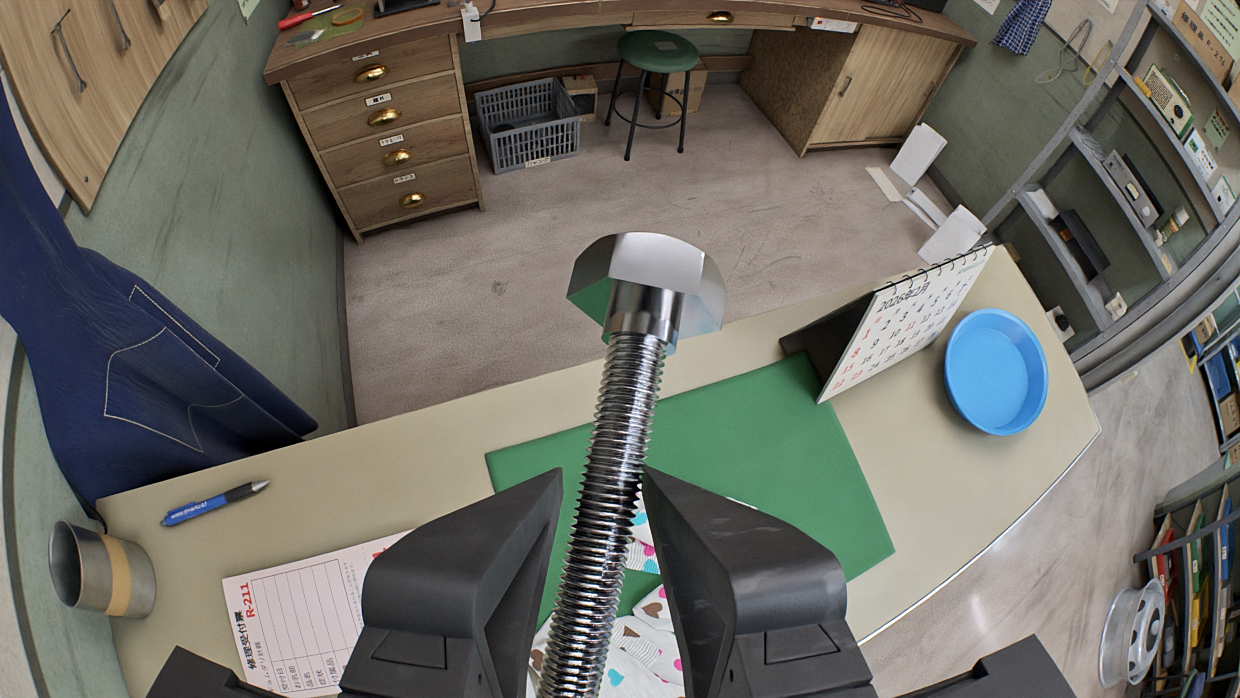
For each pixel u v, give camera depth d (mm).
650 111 1975
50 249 193
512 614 97
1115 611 1033
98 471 290
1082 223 1228
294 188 1114
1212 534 760
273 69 836
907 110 1837
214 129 670
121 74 331
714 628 94
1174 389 1667
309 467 330
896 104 1782
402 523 321
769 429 378
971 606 1130
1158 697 709
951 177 1891
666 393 386
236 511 304
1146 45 597
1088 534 1238
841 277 1644
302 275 1090
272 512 310
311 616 275
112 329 299
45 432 218
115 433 311
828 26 1275
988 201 1726
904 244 1769
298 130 1187
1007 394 414
